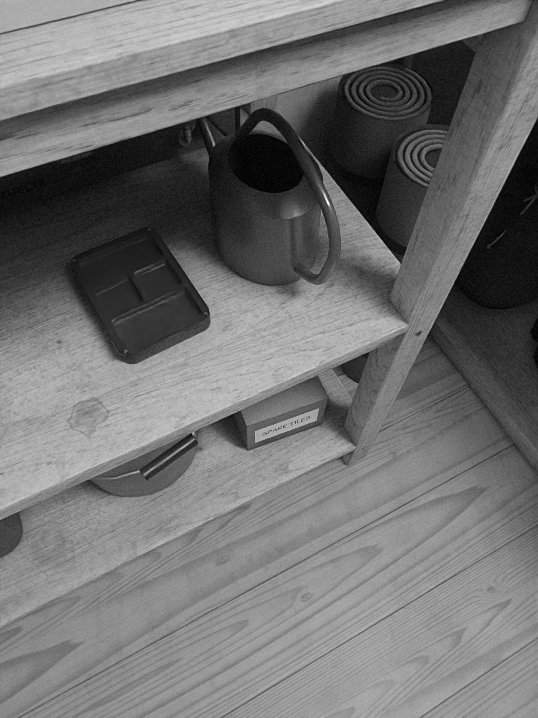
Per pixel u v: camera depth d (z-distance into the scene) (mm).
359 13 273
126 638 890
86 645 883
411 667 884
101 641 886
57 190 704
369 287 656
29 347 598
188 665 874
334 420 984
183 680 864
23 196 687
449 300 1175
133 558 856
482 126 415
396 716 850
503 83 383
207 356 601
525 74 371
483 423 1101
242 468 934
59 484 529
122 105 265
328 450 955
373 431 932
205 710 845
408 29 310
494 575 959
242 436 945
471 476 1046
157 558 952
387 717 849
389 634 907
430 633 910
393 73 834
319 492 1020
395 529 991
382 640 902
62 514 885
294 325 625
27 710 837
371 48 308
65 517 883
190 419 564
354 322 630
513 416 1045
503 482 1042
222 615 912
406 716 851
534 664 893
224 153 587
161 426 559
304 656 886
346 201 725
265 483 922
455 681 877
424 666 886
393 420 1097
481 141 422
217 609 916
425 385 1139
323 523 992
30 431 551
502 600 939
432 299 601
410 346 687
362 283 658
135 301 618
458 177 461
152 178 733
